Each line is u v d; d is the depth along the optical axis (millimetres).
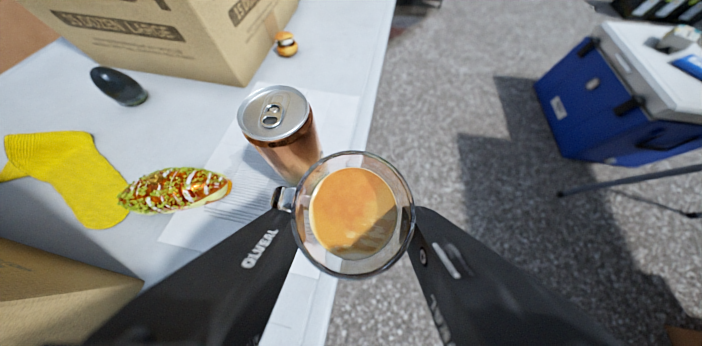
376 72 374
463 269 63
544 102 1281
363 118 318
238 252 71
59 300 147
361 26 454
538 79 1356
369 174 121
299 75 370
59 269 185
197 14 245
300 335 186
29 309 133
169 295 55
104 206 244
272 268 72
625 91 878
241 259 68
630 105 839
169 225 235
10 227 235
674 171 683
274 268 74
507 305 52
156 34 285
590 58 1047
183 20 255
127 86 302
